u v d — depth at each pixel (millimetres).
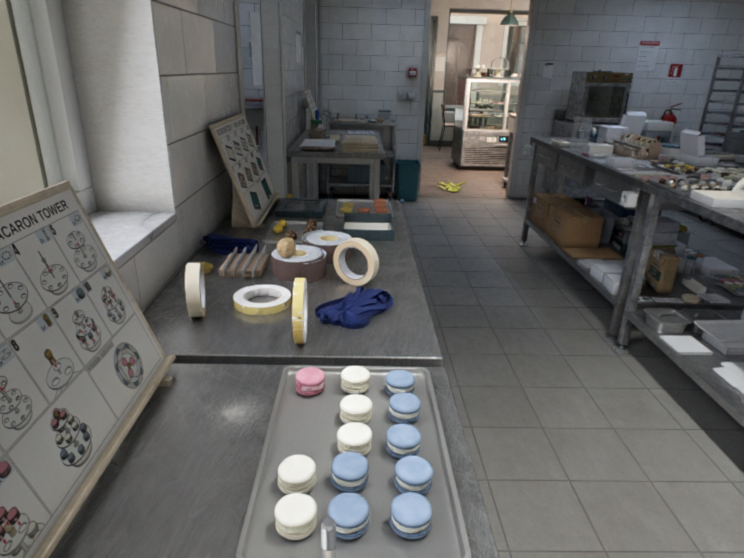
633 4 5371
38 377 590
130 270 1018
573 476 1918
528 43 5486
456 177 7209
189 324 1025
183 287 1193
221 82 1662
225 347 945
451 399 814
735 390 2025
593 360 2698
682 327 2464
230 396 806
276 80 2926
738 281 3081
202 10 1450
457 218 5215
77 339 671
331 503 574
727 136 4917
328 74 5575
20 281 608
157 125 1192
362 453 677
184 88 1313
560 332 2980
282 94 2954
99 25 1114
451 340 2858
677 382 2525
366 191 6052
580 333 2975
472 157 7666
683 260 3303
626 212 3953
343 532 557
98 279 753
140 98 1170
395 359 929
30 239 644
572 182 5474
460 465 679
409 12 5366
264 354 926
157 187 1245
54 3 1072
